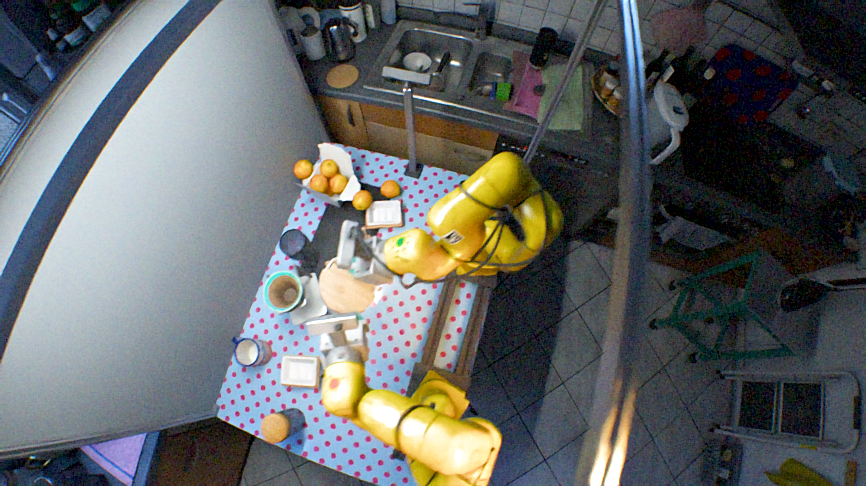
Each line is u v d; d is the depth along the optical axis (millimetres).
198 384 824
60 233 383
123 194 488
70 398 429
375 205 1118
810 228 1069
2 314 189
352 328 555
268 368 973
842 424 899
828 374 1022
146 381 623
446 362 990
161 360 666
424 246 584
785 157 1198
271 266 1086
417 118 1302
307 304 1033
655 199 1300
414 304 1050
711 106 1255
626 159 273
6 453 292
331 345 596
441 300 1014
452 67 1498
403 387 964
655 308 1811
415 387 921
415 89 1241
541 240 603
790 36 622
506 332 1773
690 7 935
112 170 453
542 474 1515
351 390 518
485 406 1642
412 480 870
